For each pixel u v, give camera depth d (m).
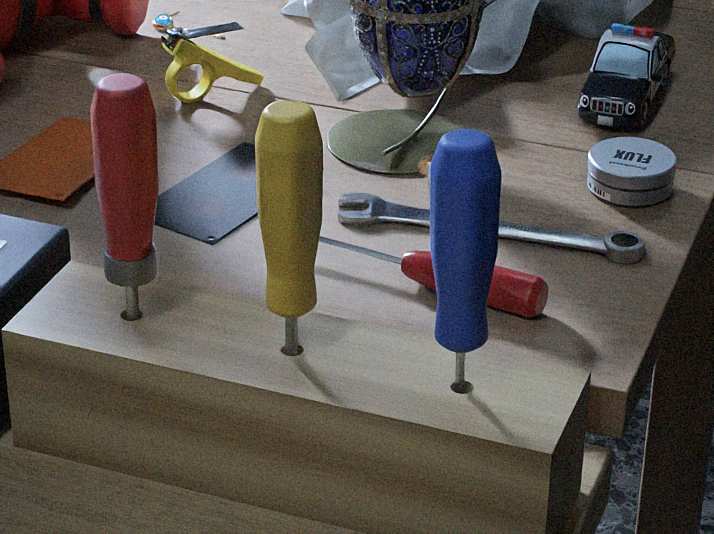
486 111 1.212
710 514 2.094
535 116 1.207
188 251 1.052
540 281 0.986
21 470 0.906
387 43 1.101
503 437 0.817
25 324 0.891
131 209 0.852
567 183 1.128
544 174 1.137
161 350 0.873
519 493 0.823
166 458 0.890
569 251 1.057
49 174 1.110
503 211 1.096
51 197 1.083
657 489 1.780
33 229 0.961
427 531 0.853
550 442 0.814
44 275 0.947
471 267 0.804
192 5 1.360
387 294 1.014
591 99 1.178
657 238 1.071
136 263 0.871
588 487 0.900
